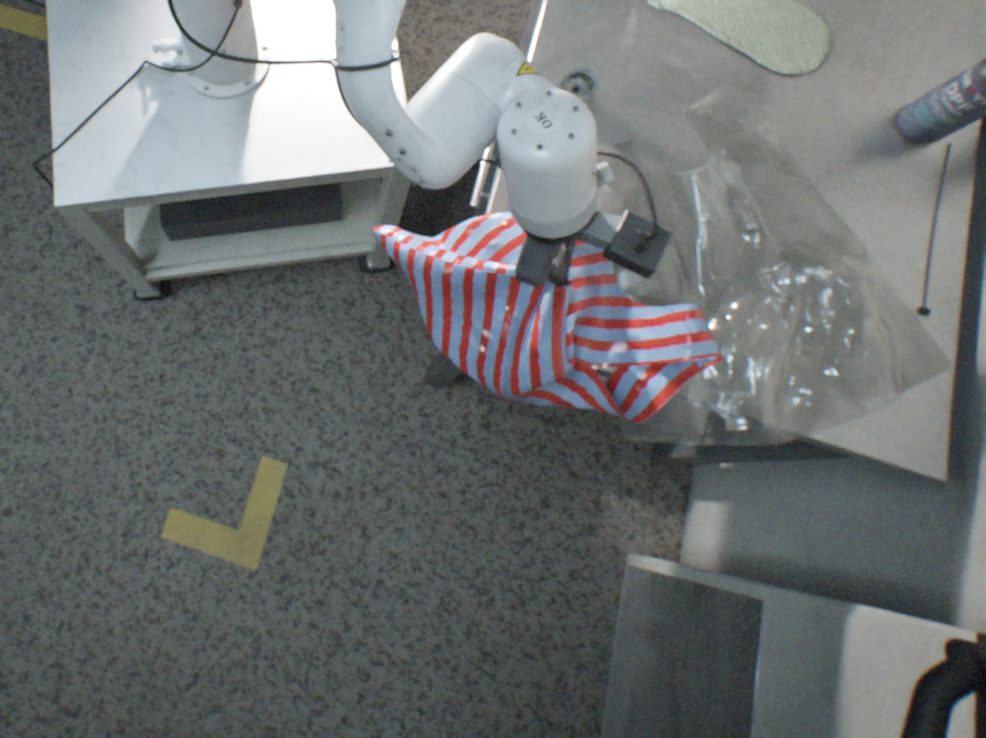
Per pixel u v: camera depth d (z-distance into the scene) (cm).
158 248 164.9
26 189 191.9
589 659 164.1
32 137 195.6
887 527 113.2
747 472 151.3
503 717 161.6
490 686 163.0
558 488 172.5
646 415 102.3
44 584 168.7
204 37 111.2
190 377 179.4
